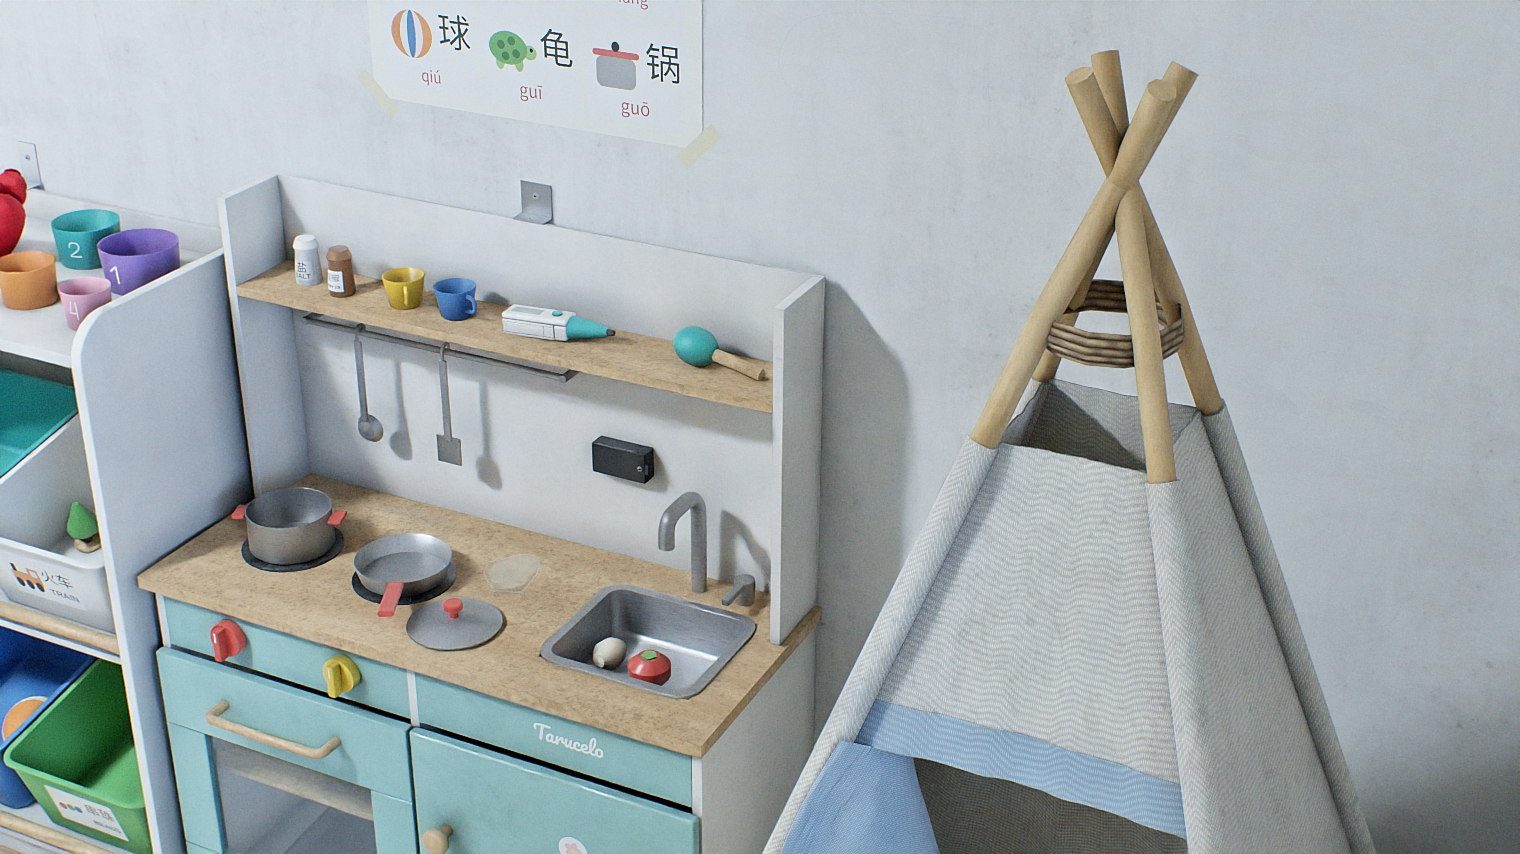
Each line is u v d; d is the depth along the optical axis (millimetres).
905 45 1874
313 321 2289
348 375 2351
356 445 2393
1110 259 1870
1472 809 1937
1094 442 1527
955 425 2023
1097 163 1836
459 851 2163
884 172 1940
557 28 2040
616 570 2240
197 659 2244
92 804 2424
